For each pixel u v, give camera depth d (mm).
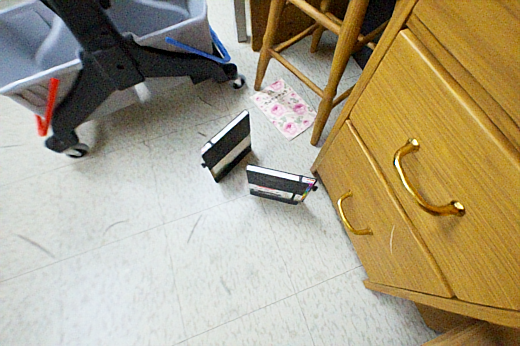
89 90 575
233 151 663
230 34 996
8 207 712
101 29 470
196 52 628
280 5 563
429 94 256
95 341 575
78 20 444
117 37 504
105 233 677
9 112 853
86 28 461
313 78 894
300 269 632
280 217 688
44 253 658
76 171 756
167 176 745
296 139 790
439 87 243
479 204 241
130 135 806
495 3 177
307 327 579
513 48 176
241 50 958
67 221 693
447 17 214
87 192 727
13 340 576
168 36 564
